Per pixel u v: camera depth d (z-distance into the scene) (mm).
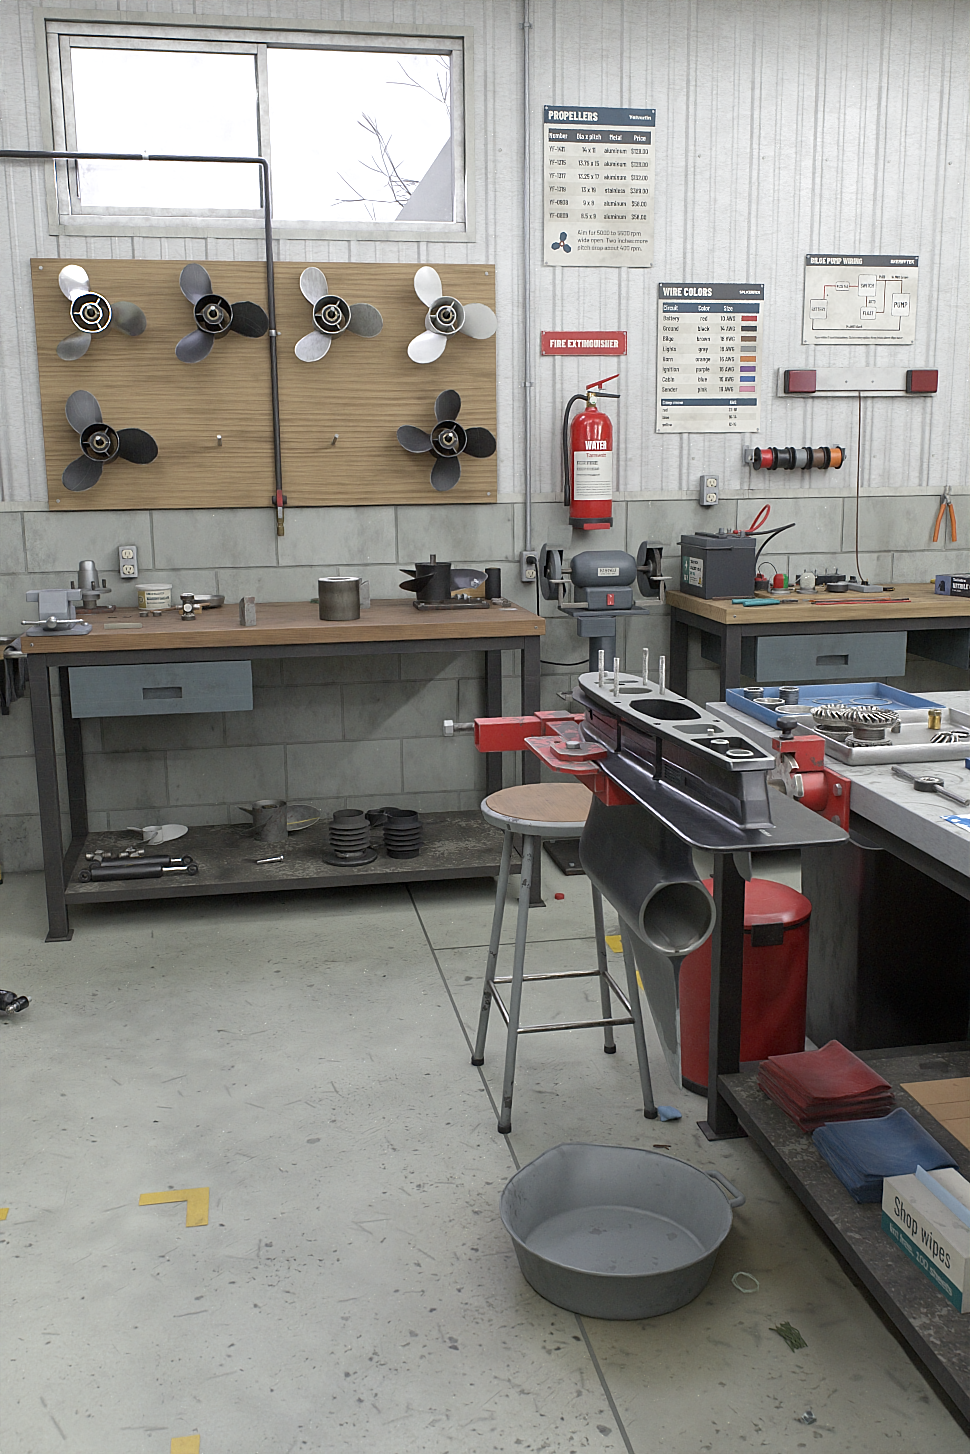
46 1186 2560
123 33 4085
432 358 4286
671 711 1948
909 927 2833
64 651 3699
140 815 4544
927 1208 2043
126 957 3731
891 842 1905
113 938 3880
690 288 4522
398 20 4199
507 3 4249
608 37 4324
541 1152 2664
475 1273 2272
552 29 4288
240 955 3737
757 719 2410
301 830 4475
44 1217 2455
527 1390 1986
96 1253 2342
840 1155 2292
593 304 4484
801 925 2818
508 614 4051
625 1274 2084
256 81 4217
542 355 4487
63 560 4335
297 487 4402
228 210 4249
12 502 4271
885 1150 2292
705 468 4663
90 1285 2252
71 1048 3159
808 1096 2461
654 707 1967
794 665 4232
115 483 4297
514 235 4391
